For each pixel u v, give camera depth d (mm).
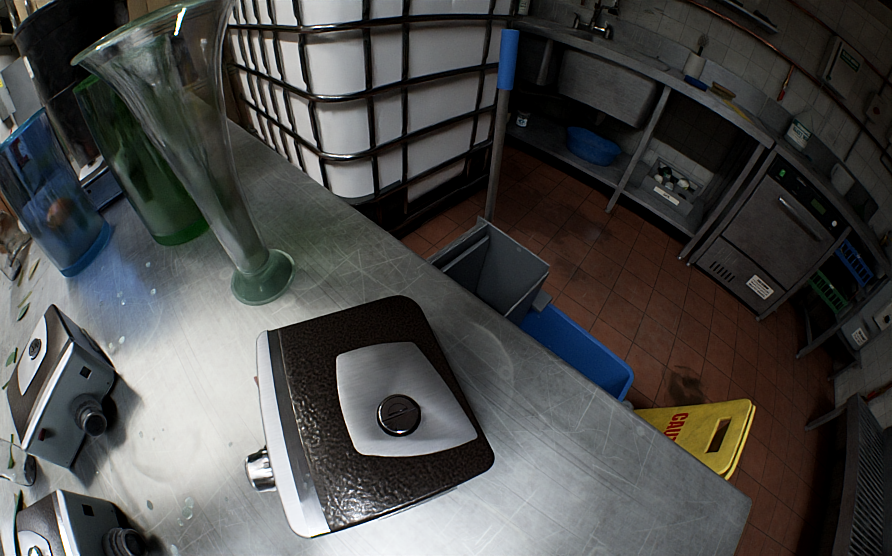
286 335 163
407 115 1006
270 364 151
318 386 148
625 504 157
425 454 133
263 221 298
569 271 1425
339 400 145
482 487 167
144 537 107
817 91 694
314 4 604
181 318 220
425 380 156
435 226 1548
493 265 806
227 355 206
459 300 254
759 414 950
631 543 138
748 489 736
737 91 1135
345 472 123
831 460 659
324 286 253
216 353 206
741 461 825
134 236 275
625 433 189
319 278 258
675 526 141
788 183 850
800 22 532
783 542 494
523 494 165
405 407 142
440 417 145
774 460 787
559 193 1819
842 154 726
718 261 1347
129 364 186
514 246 709
